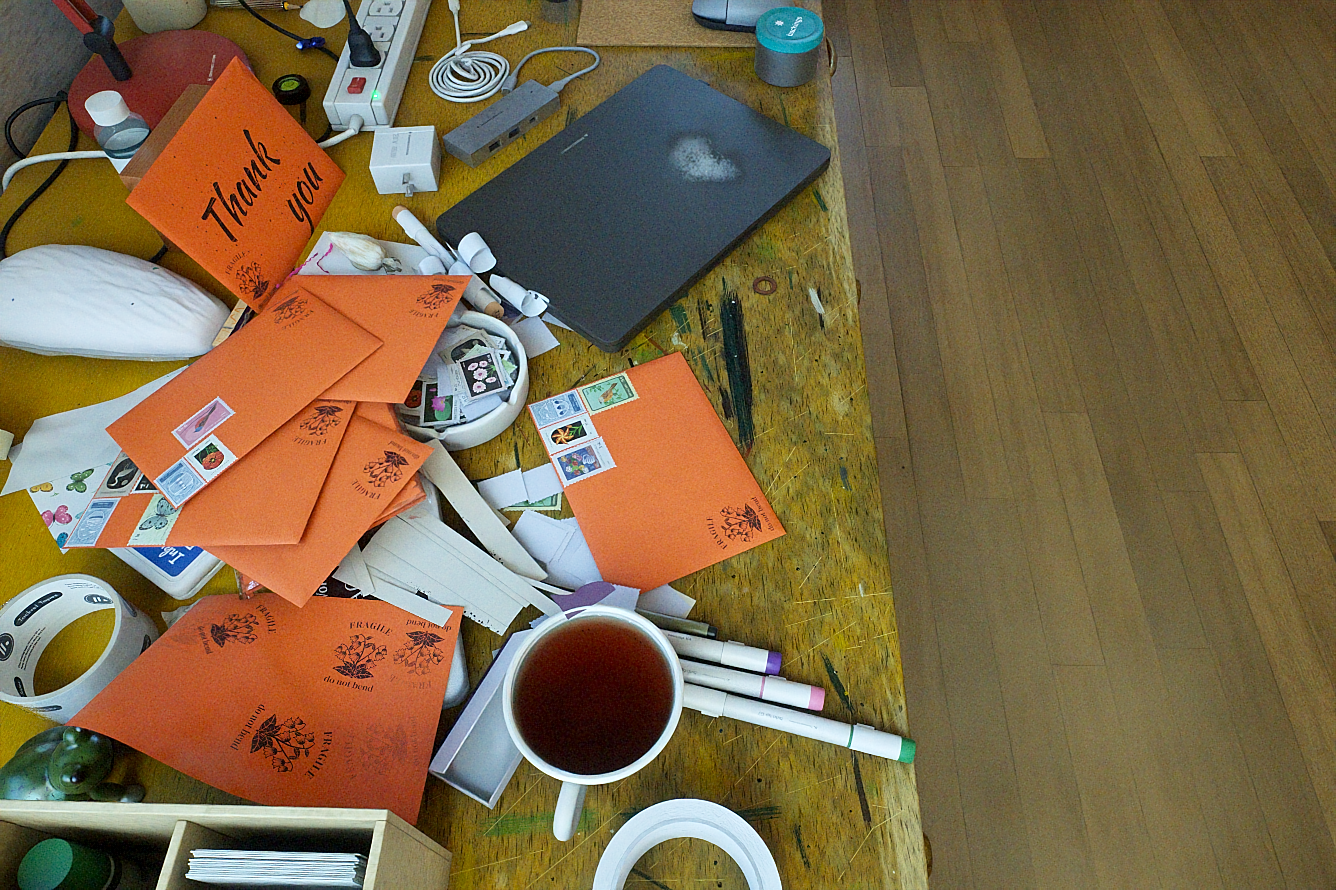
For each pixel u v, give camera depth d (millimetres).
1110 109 2068
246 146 741
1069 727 1286
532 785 532
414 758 519
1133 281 1768
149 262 724
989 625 1372
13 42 889
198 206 695
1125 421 1581
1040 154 1981
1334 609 1383
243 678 521
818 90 903
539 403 685
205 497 604
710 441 665
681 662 560
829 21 2273
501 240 765
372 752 521
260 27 972
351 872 395
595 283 736
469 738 547
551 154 827
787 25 881
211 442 631
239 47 917
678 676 504
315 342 678
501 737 547
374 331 676
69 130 876
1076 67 2158
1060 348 1674
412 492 583
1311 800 1228
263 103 761
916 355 1667
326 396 643
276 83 895
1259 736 1277
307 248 784
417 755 520
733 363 709
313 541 569
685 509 632
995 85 2121
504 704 496
